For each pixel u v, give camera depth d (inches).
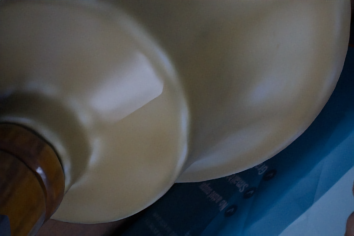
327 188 18.50
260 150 8.65
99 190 6.86
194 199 19.93
